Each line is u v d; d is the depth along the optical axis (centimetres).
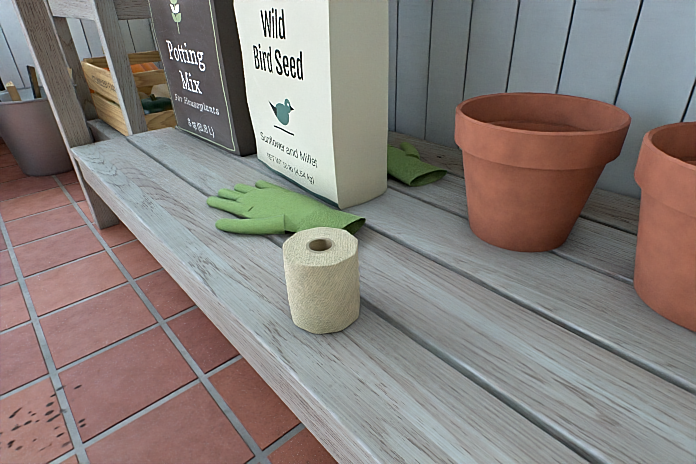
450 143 88.6
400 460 28.6
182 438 52.5
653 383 33.4
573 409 31.6
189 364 63.2
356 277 38.4
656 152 35.2
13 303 76.8
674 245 36.0
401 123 97.0
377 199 63.7
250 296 44.4
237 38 72.3
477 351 36.8
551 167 41.6
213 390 58.9
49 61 82.5
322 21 49.2
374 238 53.8
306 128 58.8
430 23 82.3
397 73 92.7
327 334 39.2
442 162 76.1
